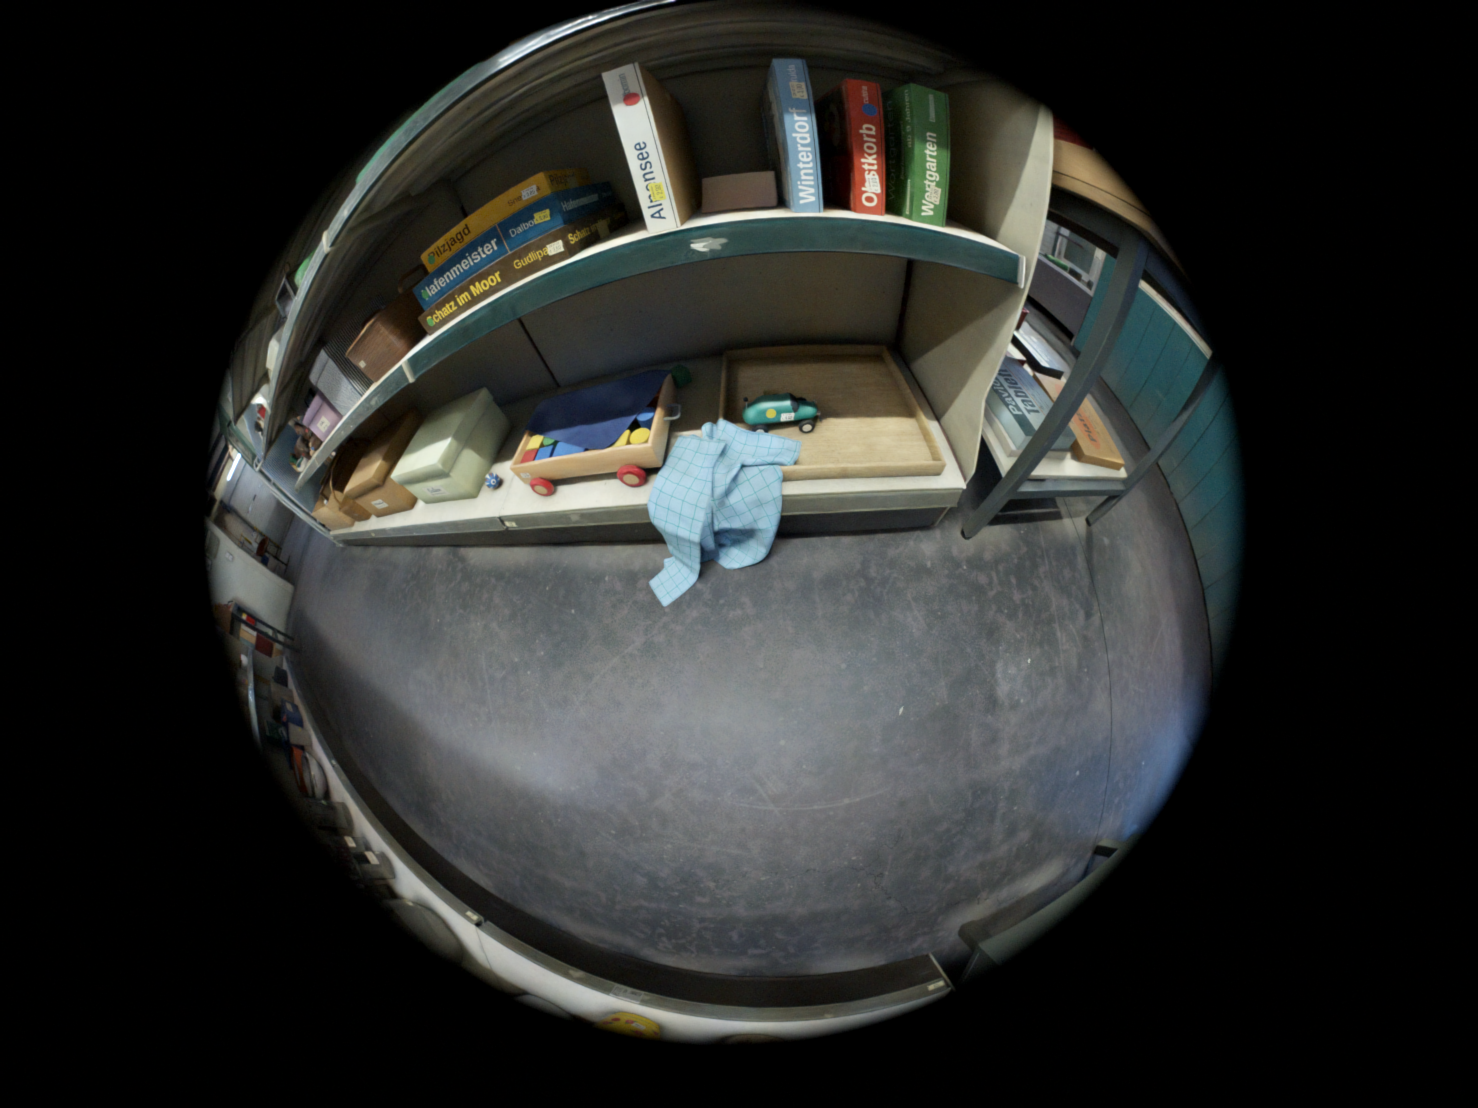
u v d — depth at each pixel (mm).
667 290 627
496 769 500
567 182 262
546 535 758
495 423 735
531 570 770
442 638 700
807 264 557
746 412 581
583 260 280
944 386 531
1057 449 433
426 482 625
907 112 106
